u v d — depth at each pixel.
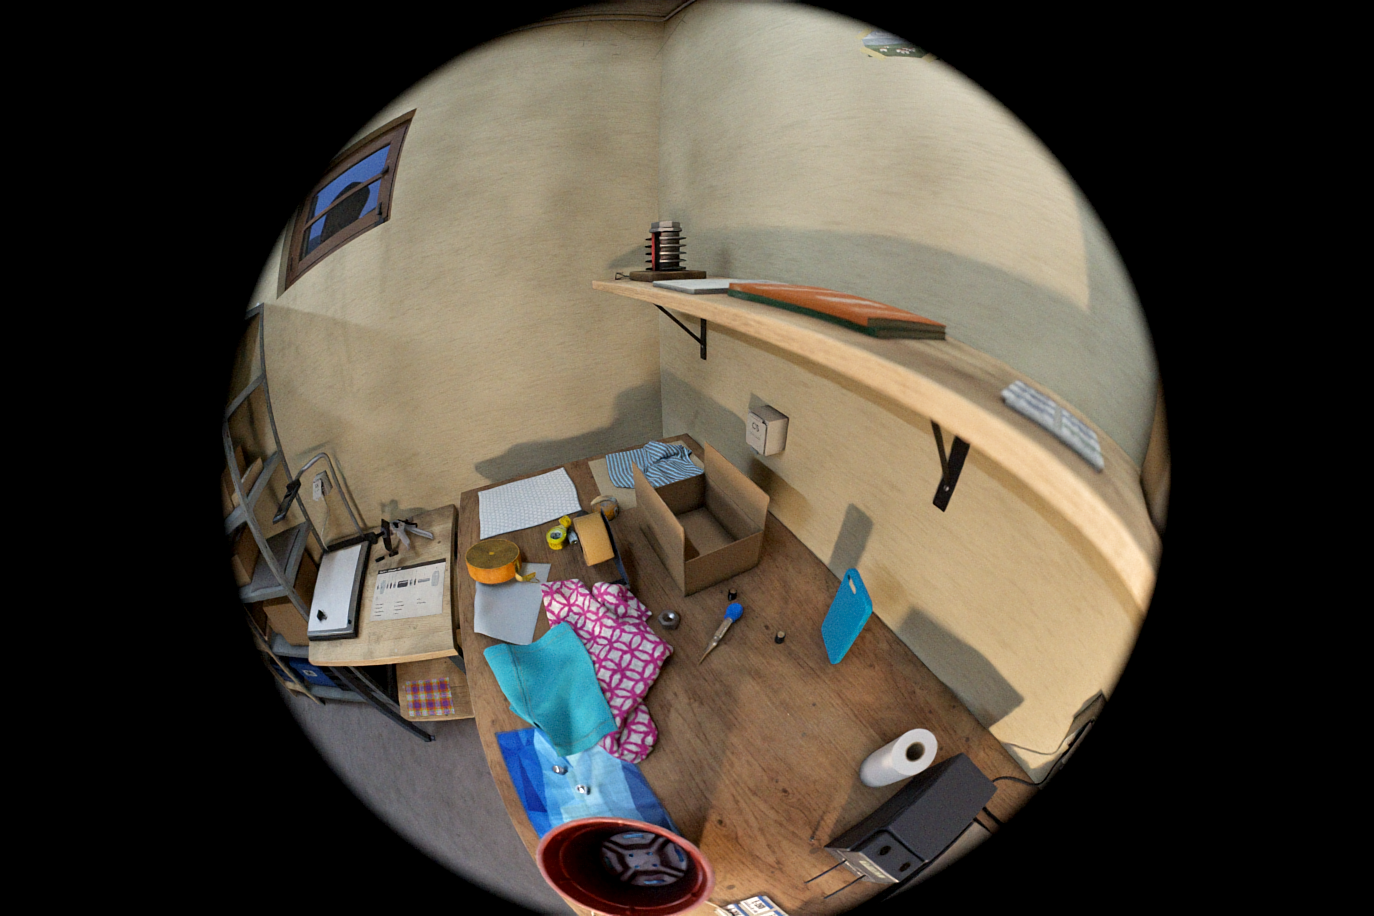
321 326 0.506
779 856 0.208
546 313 0.939
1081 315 0.145
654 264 0.642
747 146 0.499
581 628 0.536
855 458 0.556
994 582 0.334
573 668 0.469
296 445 0.578
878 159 0.298
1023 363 0.252
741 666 0.505
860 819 0.238
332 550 0.732
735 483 0.679
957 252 0.278
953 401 0.158
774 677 0.484
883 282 0.403
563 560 0.690
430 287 0.709
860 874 0.121
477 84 0.312
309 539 0.710
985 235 0.227
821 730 0.393
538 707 0.394
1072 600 0.198
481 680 0.436
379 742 0.625
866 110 0.248
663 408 1.272
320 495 0.647
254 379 0.299
